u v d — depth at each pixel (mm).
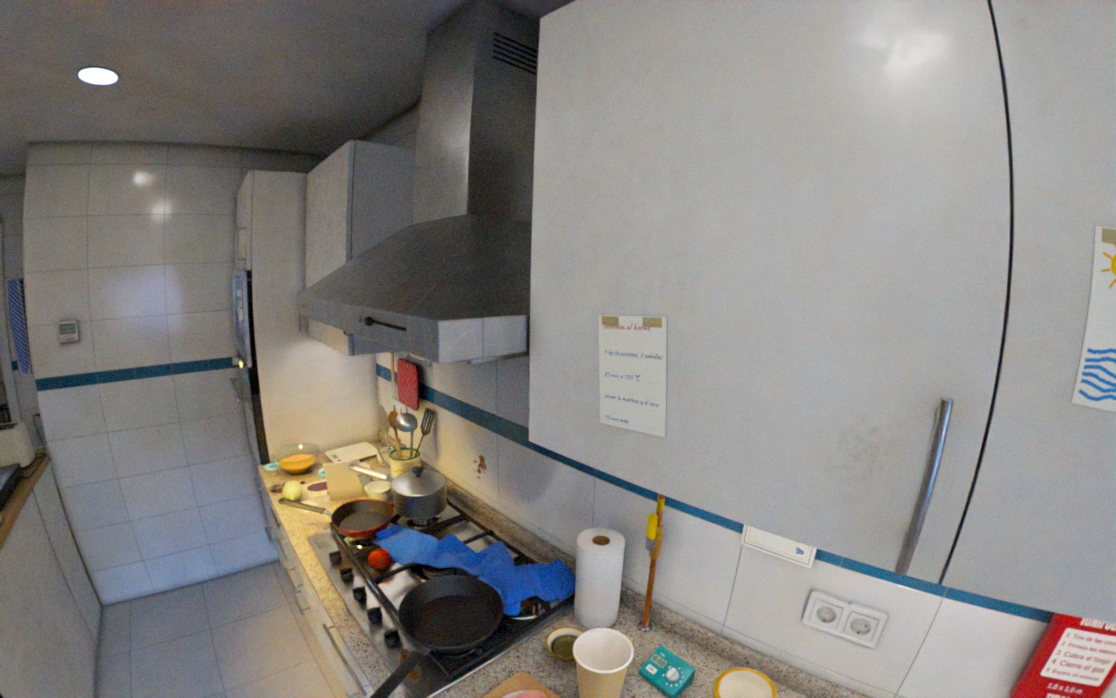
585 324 603
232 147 1793
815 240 385
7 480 843
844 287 370
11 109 717
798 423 412
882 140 326
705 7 424
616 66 522
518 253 866
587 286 594
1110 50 158
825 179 370
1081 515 216
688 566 890
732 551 814
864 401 364
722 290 460
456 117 932
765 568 763
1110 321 201
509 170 996
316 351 1765
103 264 1405
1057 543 230
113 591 1426
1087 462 216
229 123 1480
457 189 945
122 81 887
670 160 486
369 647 803
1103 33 158
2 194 1234
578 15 555
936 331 314
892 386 345
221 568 1916
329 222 1387
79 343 1348
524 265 831
